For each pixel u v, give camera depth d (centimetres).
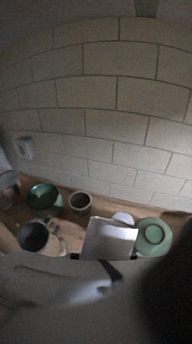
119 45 16.1
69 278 6.9
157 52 15.0
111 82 21.4
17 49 19.0
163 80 18.0
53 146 37.2
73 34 15.9
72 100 26.2
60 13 9.8
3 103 31.8
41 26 13.0
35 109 30.4
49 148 38.3
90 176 40.5
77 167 39.7
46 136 35.5
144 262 9.1
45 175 48.9
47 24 12.8
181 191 32.6
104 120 27.3
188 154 25.3
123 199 42.8
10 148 47.5
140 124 25.2
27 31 13.3
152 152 28.4
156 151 27.9
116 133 28.4
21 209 40.4
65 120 30.2
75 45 17.6
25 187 49.2
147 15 9.8
